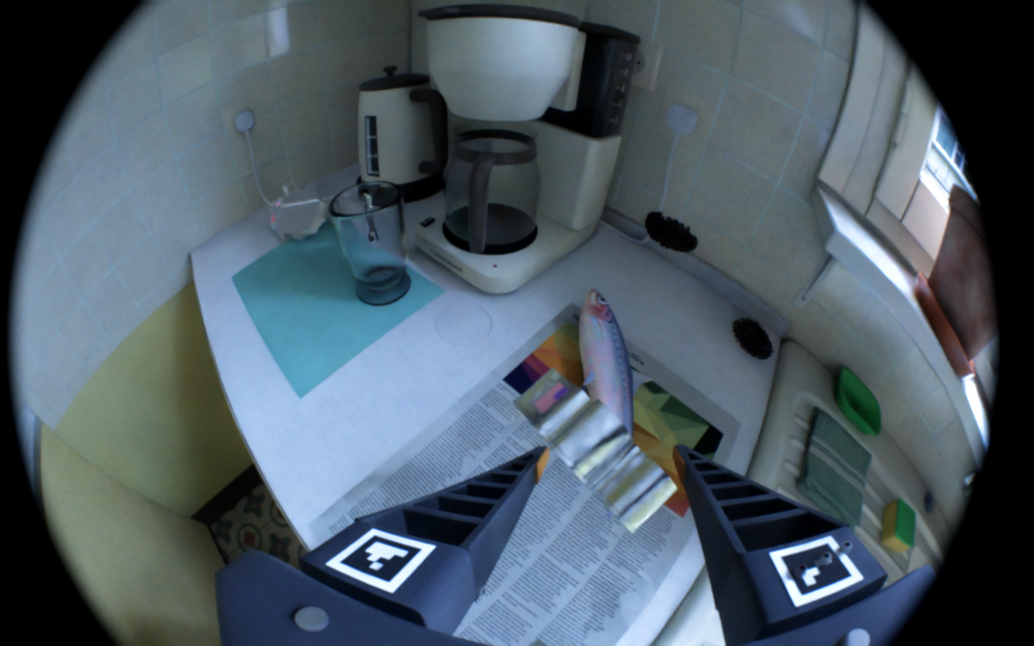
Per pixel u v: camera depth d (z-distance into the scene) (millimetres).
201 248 464
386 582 51
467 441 292
